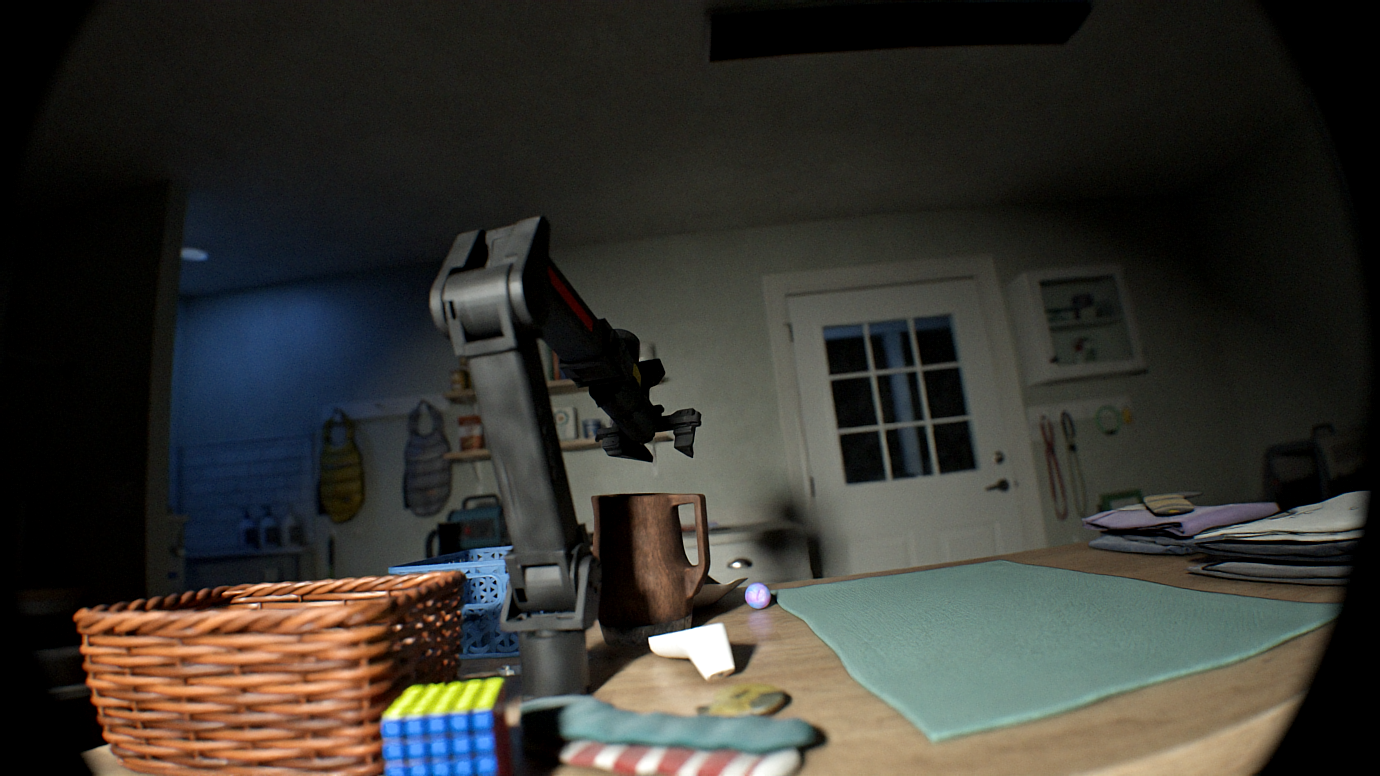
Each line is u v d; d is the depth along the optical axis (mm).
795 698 472
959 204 3213
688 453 899
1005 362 3086
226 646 363
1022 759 313
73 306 2065
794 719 378
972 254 3214
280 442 3094
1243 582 572
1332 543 460
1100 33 1889
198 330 3231
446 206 2697
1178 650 417
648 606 699
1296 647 356
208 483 3060
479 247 581
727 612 850
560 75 1941
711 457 3045
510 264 506
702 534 729
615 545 722
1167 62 2038
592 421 2894
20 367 2026
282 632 367
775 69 2018
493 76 1905
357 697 367
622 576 707
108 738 351
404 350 3181
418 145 2218
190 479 3066
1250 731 278
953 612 672
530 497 533
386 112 2003
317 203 2516
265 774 359
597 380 787
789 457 3016
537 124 2187
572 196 2738
